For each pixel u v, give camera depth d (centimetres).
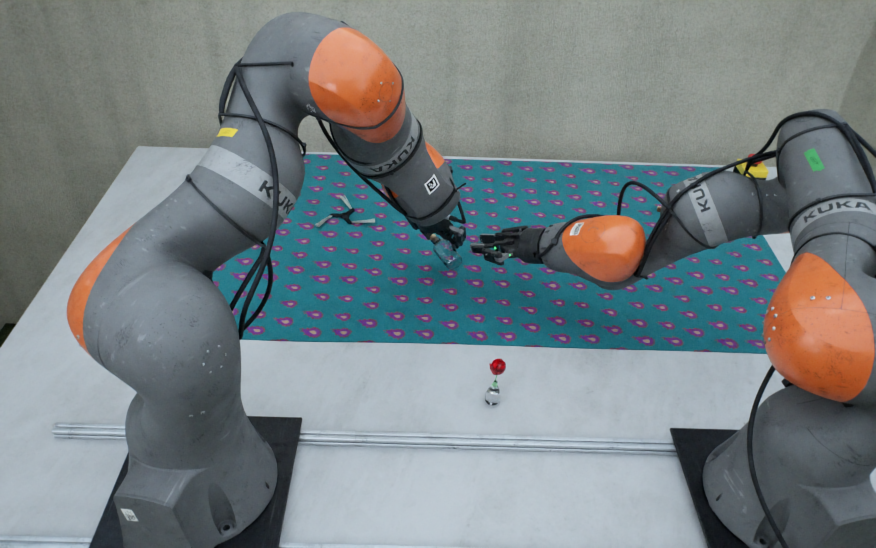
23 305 261.8
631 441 126.3
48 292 155.8
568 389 138.3
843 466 98.7
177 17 194.1
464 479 121.3
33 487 117.4
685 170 206.4
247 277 99.6
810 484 101.8
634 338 149.8
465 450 126.1
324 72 92.5
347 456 124.3
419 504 117.2
